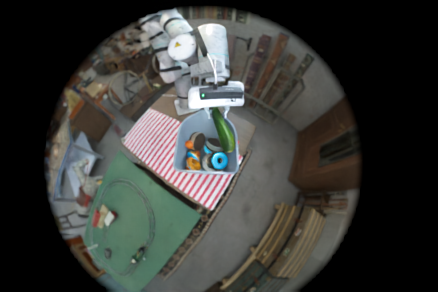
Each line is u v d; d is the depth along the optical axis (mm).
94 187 838
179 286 967
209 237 1248
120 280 422
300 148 1440
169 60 382
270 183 1435
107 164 1506
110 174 724
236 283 783
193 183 695
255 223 1287
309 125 1318
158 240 604
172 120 821
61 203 1162
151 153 748
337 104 555
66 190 1298
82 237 1028
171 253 579
